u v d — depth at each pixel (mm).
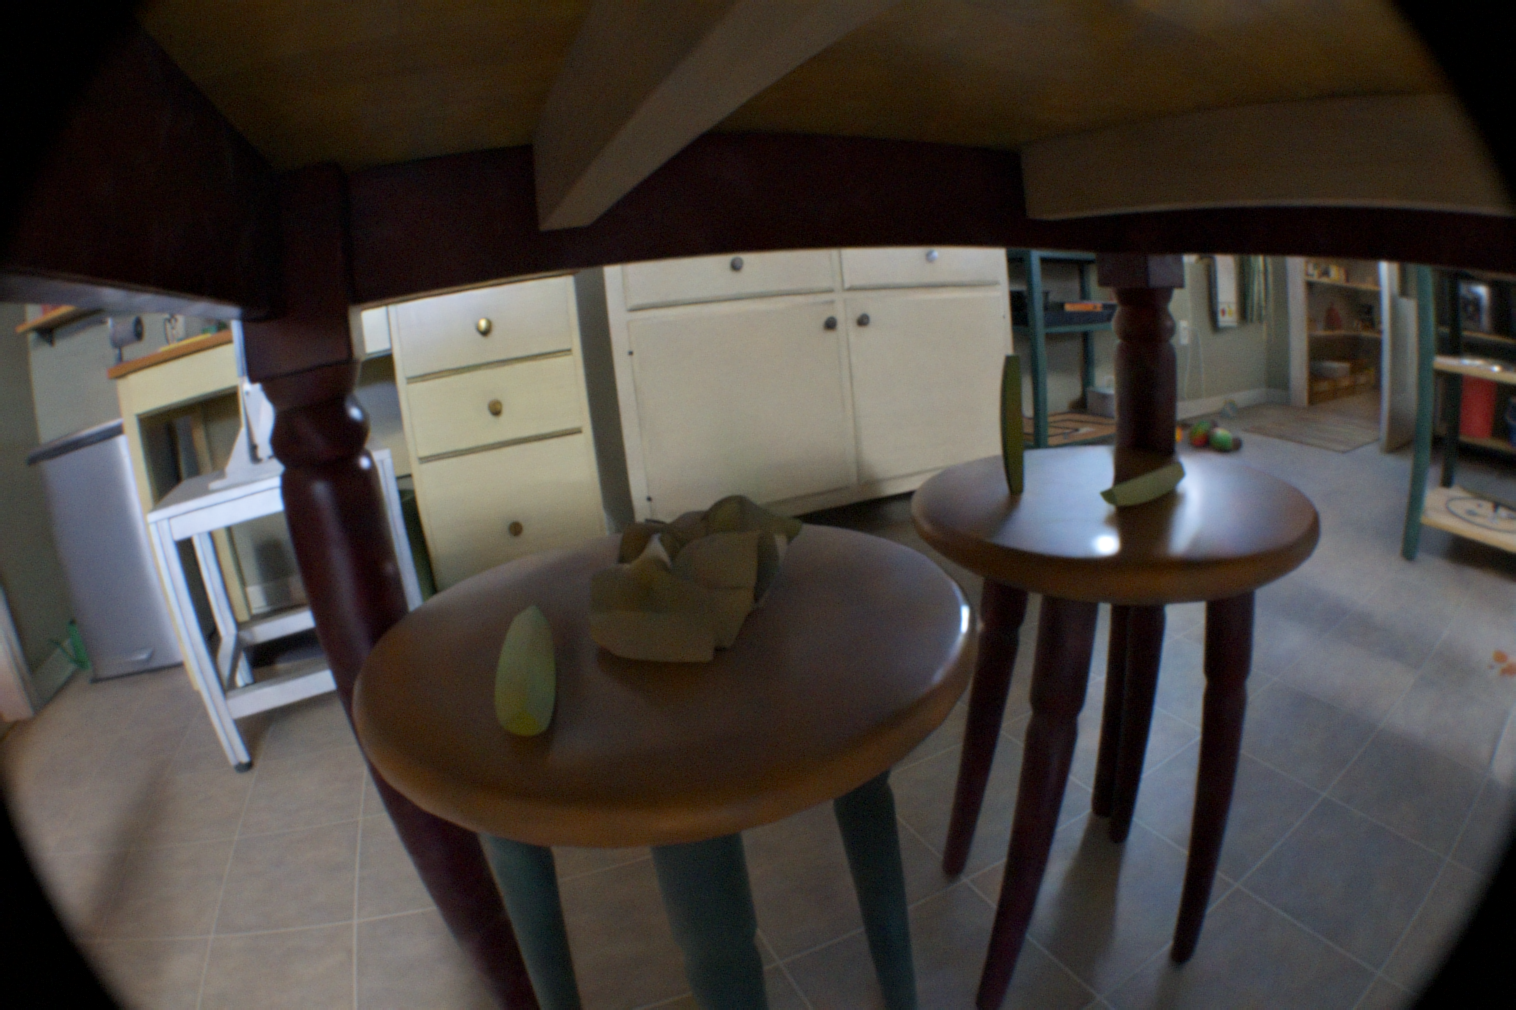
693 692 300
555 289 1412
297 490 351
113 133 105
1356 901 503
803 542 471
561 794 230
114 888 611
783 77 327
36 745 923
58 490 1135
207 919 615
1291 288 3117
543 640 334
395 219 367
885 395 1901
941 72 323
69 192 89
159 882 655
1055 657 455
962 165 513
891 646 320
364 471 376
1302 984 438
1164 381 612
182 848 740
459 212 382
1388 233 361
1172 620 1236
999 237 540
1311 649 1024
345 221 340
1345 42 180
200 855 734
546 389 1453
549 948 407
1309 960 461
